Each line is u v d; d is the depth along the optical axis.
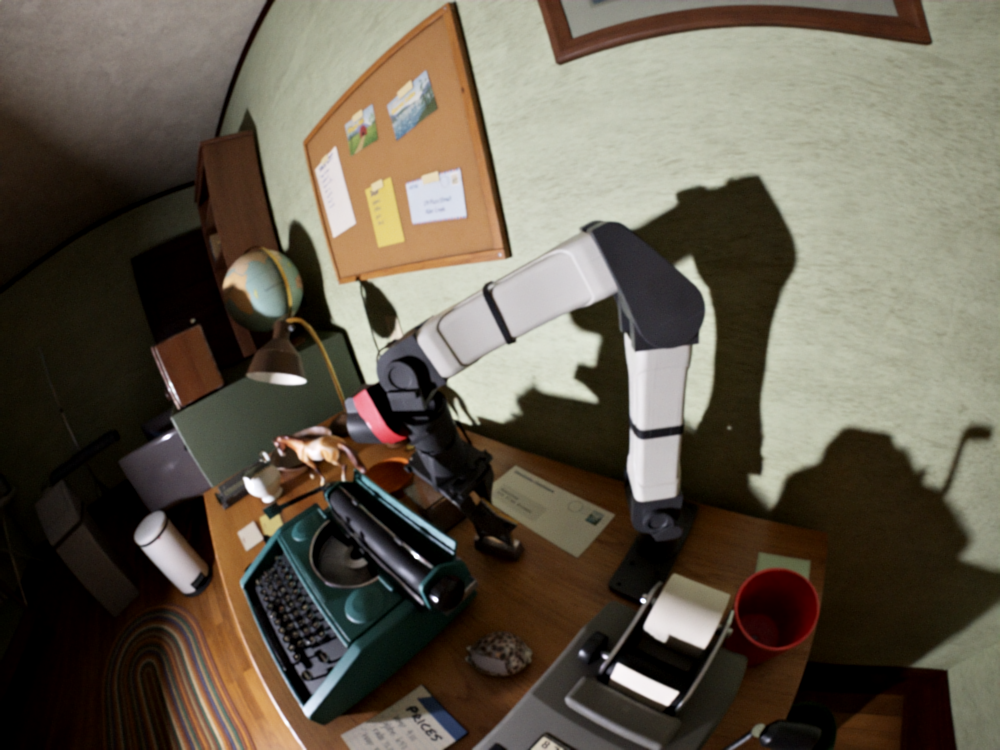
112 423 1.854
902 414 0.239
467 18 0.386
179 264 2.178
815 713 0.246
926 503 0.205
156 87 0.716
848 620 0.333
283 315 1.042
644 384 0.310
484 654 0.318
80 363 1.538
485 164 0.499
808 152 0.230
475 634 0.378
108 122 0.623
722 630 0.192
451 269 0.683
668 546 0.400
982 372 0.110
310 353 1.074
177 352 0.737
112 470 1.819
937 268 0.151
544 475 0.655
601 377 0.561
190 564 1.156
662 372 0.300
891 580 0.254
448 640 0.374
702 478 0.504
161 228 2.053
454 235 0.621
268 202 1.271
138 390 2.087
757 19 0.164
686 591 0.224
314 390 1.100
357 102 0.620
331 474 0.782
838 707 0.262
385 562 0.397
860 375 0.279
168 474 1.369
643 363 0.295
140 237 1.897
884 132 0.139
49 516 0.553
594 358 0.554
